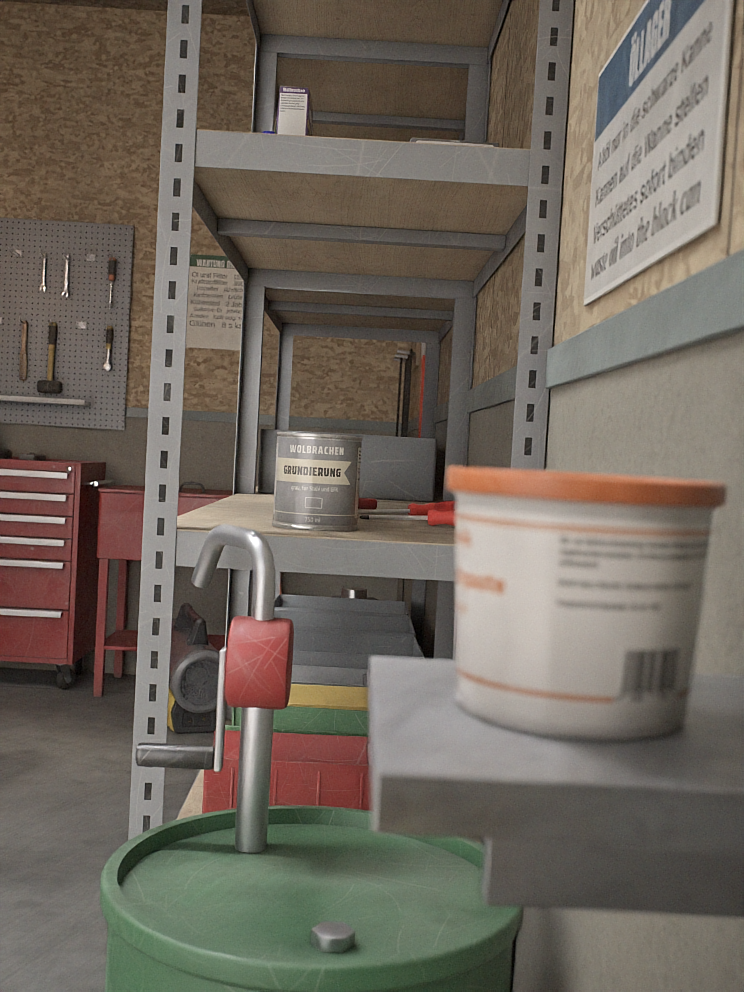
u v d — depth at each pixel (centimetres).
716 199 68.9
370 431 516.6
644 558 40.9
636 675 41.4
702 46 73.3
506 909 96.8
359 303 265.2
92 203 510.6
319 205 159.1
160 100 508.8
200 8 125.4
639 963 78.1
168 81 125.7
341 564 128.7
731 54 68.9
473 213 158.6
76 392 512.2
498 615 42.5
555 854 45.8
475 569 43.5
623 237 93.1
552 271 127.1
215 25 507.5
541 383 127.7
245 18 507.4
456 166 126.7
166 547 128.2
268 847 112.9
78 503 470.8
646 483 40.2
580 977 96.1
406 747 39.1
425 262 202.2
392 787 36.0
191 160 126.2
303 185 147.3
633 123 91.8
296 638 256.0
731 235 67.0
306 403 515.7
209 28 507.5
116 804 337.0
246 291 220.9
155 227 511.4
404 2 199.1
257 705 109.5
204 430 515.9
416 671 52.6
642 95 89.2
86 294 510.1
